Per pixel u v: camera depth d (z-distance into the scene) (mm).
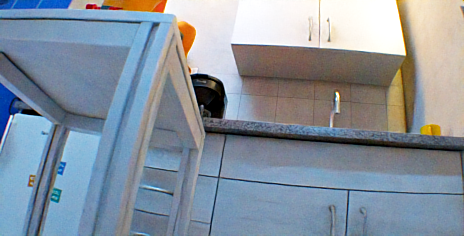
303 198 843
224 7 1956
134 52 322
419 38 1295
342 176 852
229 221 845
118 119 290
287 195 854
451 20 952
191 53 1830
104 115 683
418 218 762
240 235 824
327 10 1451
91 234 246
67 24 342
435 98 1107
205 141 959
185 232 619
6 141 1037
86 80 515
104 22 342
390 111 1490
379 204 800
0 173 978
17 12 351
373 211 795
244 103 1628
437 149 841
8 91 1236
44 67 487
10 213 899
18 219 886
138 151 291
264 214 840
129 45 328
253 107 1611
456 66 925
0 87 1261
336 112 1246
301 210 830
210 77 1352
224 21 1902
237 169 907
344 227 791
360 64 1424
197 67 1780
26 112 1145
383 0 1438
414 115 1342
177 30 367
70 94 592
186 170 669
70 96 603
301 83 1631
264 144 928
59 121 679
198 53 1822
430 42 1163
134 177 292
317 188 849
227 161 922
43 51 357
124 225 272
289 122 1548
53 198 903
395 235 755
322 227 801
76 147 973
